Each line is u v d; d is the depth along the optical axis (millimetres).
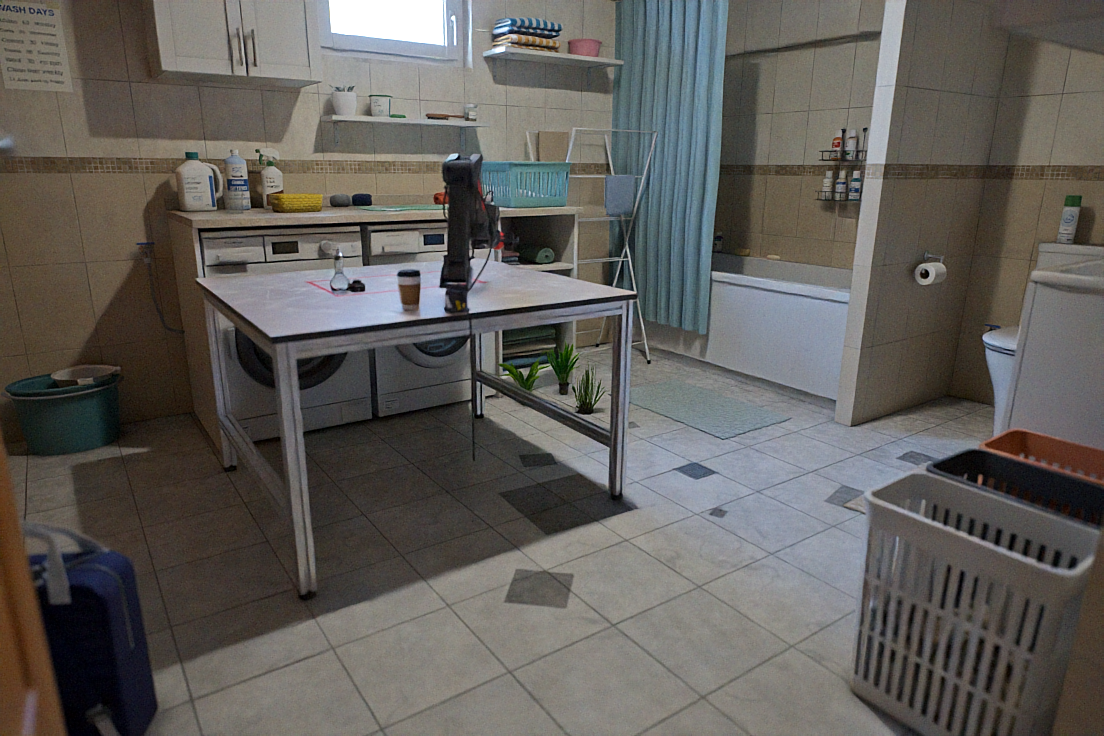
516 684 1552
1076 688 1130
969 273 3410
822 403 3377
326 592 1881
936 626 1373
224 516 2283
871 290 2971
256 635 1707
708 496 2448
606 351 4366
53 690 823
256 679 1561
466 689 1536
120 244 2937
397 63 3416
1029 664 1299
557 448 2855
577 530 2212
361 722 1442
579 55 3720
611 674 1585
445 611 1805
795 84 4027
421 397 3246
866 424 3151
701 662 1625
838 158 3798
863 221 2927
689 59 3596
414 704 1492
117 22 2763
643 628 1744
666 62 3746
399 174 3542
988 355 2811
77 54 2715
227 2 2698
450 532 2194
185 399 3216
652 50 3807
